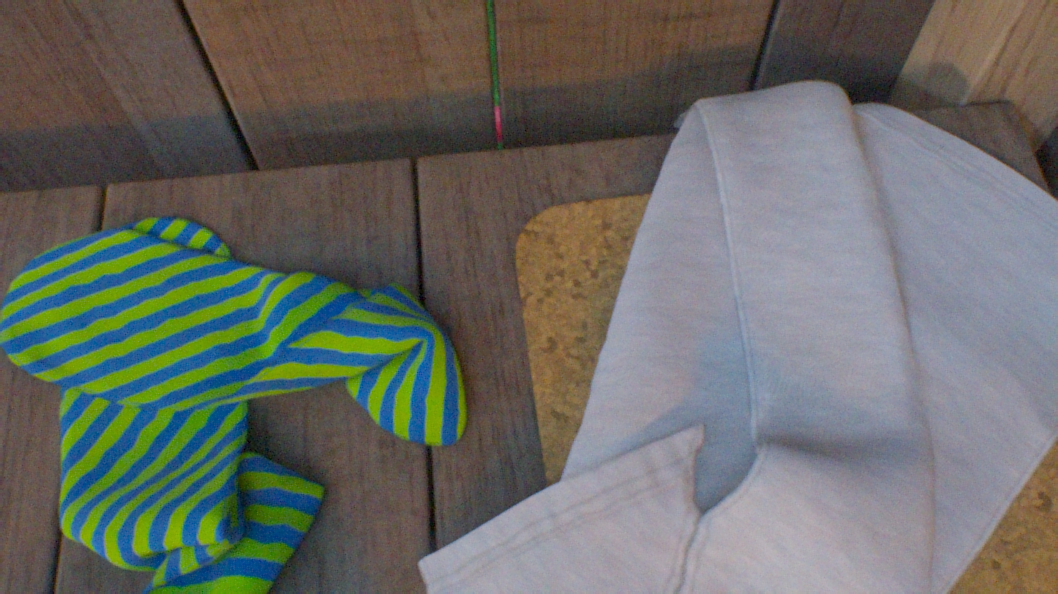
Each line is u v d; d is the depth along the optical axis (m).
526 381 0.397
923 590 0.329
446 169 0.448
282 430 0.389
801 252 0.400
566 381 0.393
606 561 0.341
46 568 0.366
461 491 0.376
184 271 0.417
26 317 0.409
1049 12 0.411
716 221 0.411
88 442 0.385
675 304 0.390
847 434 0.363
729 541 0.340
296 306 0.396
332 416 0.391
